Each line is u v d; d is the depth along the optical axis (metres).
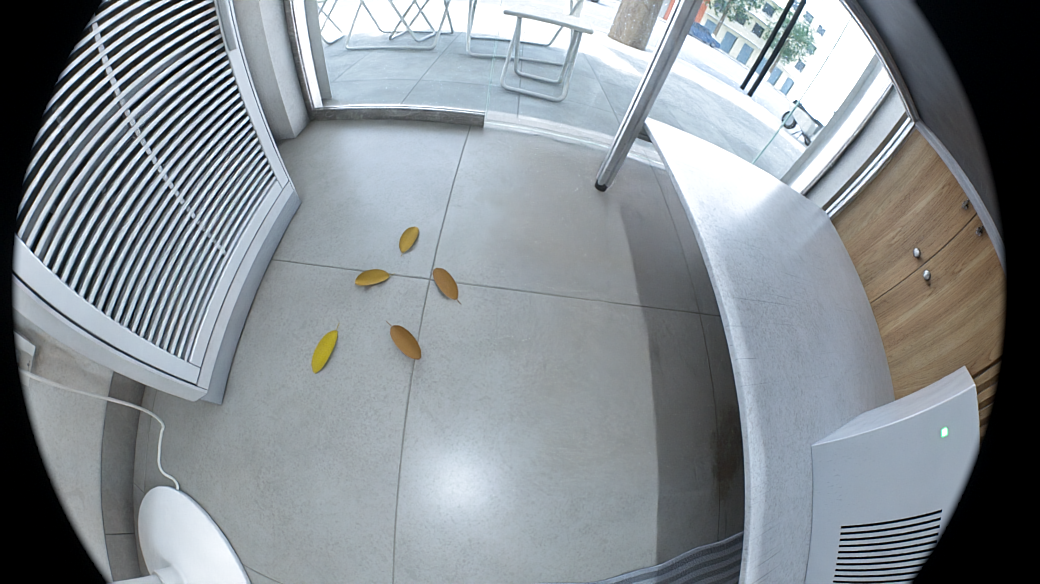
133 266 0.173
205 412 0.318
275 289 0.463
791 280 0.386
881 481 0.097
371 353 0.447
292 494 0.306
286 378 0.394
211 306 0.311
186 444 0.274
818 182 0.719
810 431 0.245
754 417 0.249
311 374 0.408
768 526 0.181
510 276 0.560
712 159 0.528
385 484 0.353
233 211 0.345
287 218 0.525
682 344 0.548
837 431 0.236
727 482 0.408
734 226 0.413
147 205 0.166
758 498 0.200
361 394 0.412
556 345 0.507
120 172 0.109
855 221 0.594
